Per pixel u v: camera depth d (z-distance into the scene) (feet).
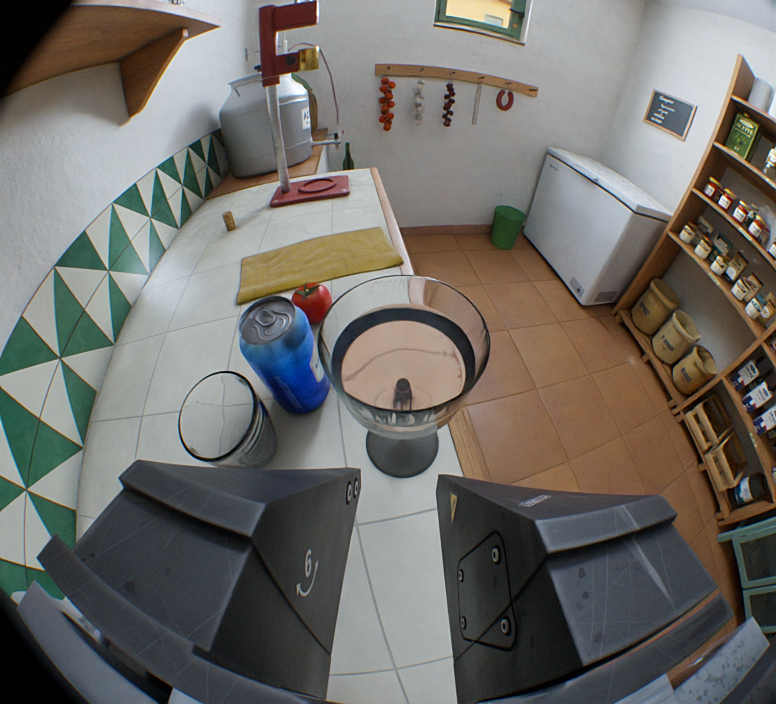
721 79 1.469
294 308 0.688
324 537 0.169
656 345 4.793
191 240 1.581
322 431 0.900
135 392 0.843
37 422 0.324
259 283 1.297
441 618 0.577
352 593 0.602
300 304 1.059
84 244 0.647
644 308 4.940
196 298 1.218
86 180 0.536
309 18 0.841
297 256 1.449
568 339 5.222
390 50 3.139
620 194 3.883
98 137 0.492
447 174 5.692
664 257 4.409
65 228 0.480
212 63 1.401
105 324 0.884
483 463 3.678
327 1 1.984
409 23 2.714
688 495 3.286
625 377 4.786
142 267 1.233
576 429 4.069
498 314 5.434
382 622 0.556
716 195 2.823
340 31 2.588
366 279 1.374
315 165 2.518
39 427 0.331
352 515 0.293
